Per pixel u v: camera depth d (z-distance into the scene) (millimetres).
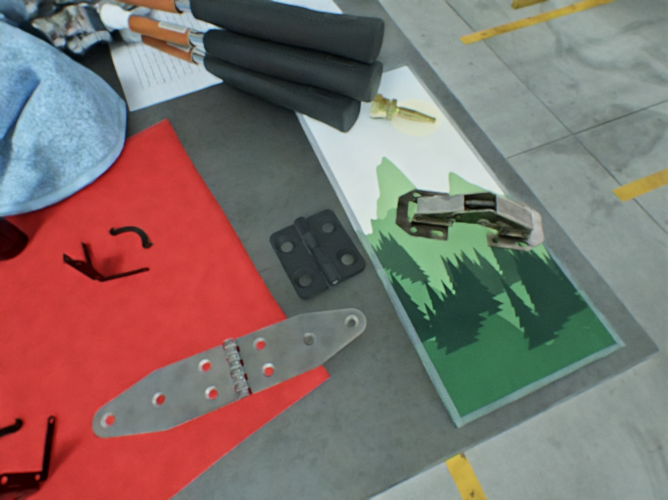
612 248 1285
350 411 231
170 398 232
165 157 324
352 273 267
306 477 215
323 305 263
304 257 273
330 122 317
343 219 295
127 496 210
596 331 247
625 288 1218
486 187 301
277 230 291
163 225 292
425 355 241
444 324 250
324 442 223
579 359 239
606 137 1515
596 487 969
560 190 1398
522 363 238
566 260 275
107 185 311
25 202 296
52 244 286
